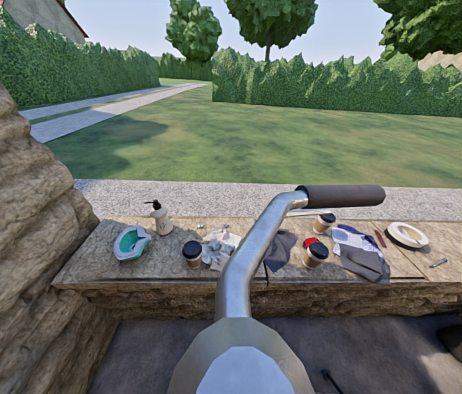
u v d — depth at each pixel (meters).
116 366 0.749
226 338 0.055
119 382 0.712
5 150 0.400
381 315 0.941
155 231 0.668
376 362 0.802
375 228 0.743
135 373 0.735
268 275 0.542
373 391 0.726
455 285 0.582
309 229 0.717
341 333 0.888
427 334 0.902
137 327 0.867
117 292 0.620
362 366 0.788
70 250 0.594
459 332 0.800
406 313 0.876
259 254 0.109
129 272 0.528
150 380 0.720
